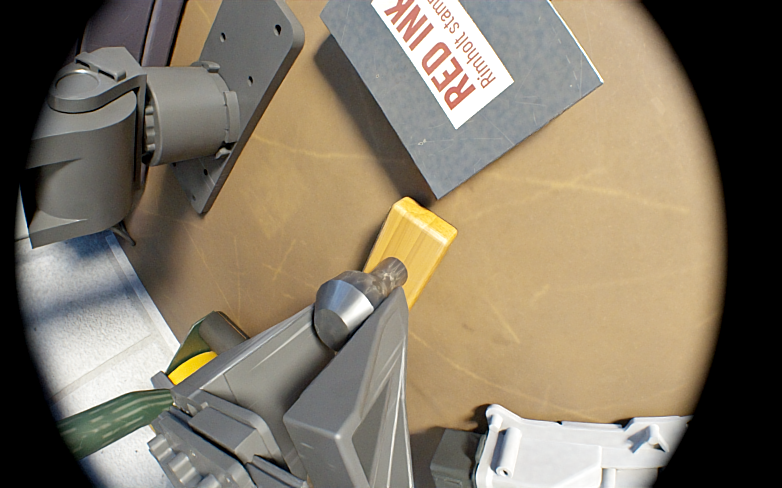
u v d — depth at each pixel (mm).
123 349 450
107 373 420
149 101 176
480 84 127
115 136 139
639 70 108
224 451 81
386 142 179
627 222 129
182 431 86
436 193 155
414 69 140
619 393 154
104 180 148
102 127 129
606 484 150
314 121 201
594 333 152
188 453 85
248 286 311
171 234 370
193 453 82
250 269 299
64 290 428
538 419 187
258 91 203
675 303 127
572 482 151
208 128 207
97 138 130
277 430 129
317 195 221
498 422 188
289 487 67
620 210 129
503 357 186
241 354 124
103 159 140
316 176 215
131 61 157
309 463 82
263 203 255
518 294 168
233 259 309
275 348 132
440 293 195
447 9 123
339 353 103
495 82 124
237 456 76
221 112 211
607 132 122
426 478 268
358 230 212
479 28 120
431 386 226
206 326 330
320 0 169
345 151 196
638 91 111
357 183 199
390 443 117
